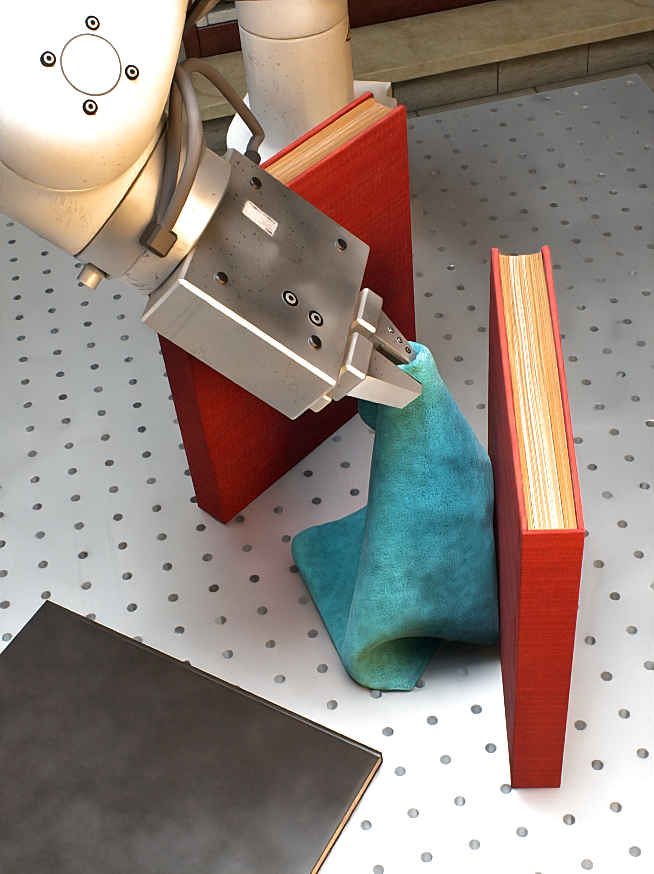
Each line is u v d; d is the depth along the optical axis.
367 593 0.675
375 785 0.671
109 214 0.534
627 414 0.846
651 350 0.888
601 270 0.953
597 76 2.595
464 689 0.708
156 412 0.884
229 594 0.768
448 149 1.082
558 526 0.519
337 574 0.754
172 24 0.497
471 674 0.714
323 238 0.610
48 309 0.974
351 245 0.621
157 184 0.534
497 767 0.673
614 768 0.667
